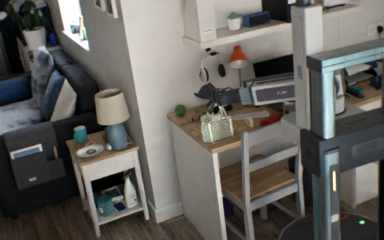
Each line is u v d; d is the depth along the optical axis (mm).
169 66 3012
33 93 4701
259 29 2895
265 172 2815
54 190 3563
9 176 3397
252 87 2268
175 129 3020
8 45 7257
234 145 2566
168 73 3023
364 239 2448
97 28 3518
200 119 2876
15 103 4807
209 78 3155
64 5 4905
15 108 4635
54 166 3455
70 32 4846
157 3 2866
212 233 2876
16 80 4799
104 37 3382
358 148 1994
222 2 3041
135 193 3331
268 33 2929
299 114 2063
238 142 2571
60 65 4348
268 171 2821
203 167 2727
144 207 3303
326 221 2058
